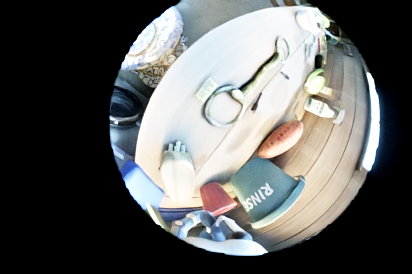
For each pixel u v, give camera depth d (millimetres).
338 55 428
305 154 398
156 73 353
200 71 95
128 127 176
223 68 112
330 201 165
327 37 344
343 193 137
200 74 97
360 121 215
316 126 424
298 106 359
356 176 126
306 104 404
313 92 311
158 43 124
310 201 241
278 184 196
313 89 287
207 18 443
